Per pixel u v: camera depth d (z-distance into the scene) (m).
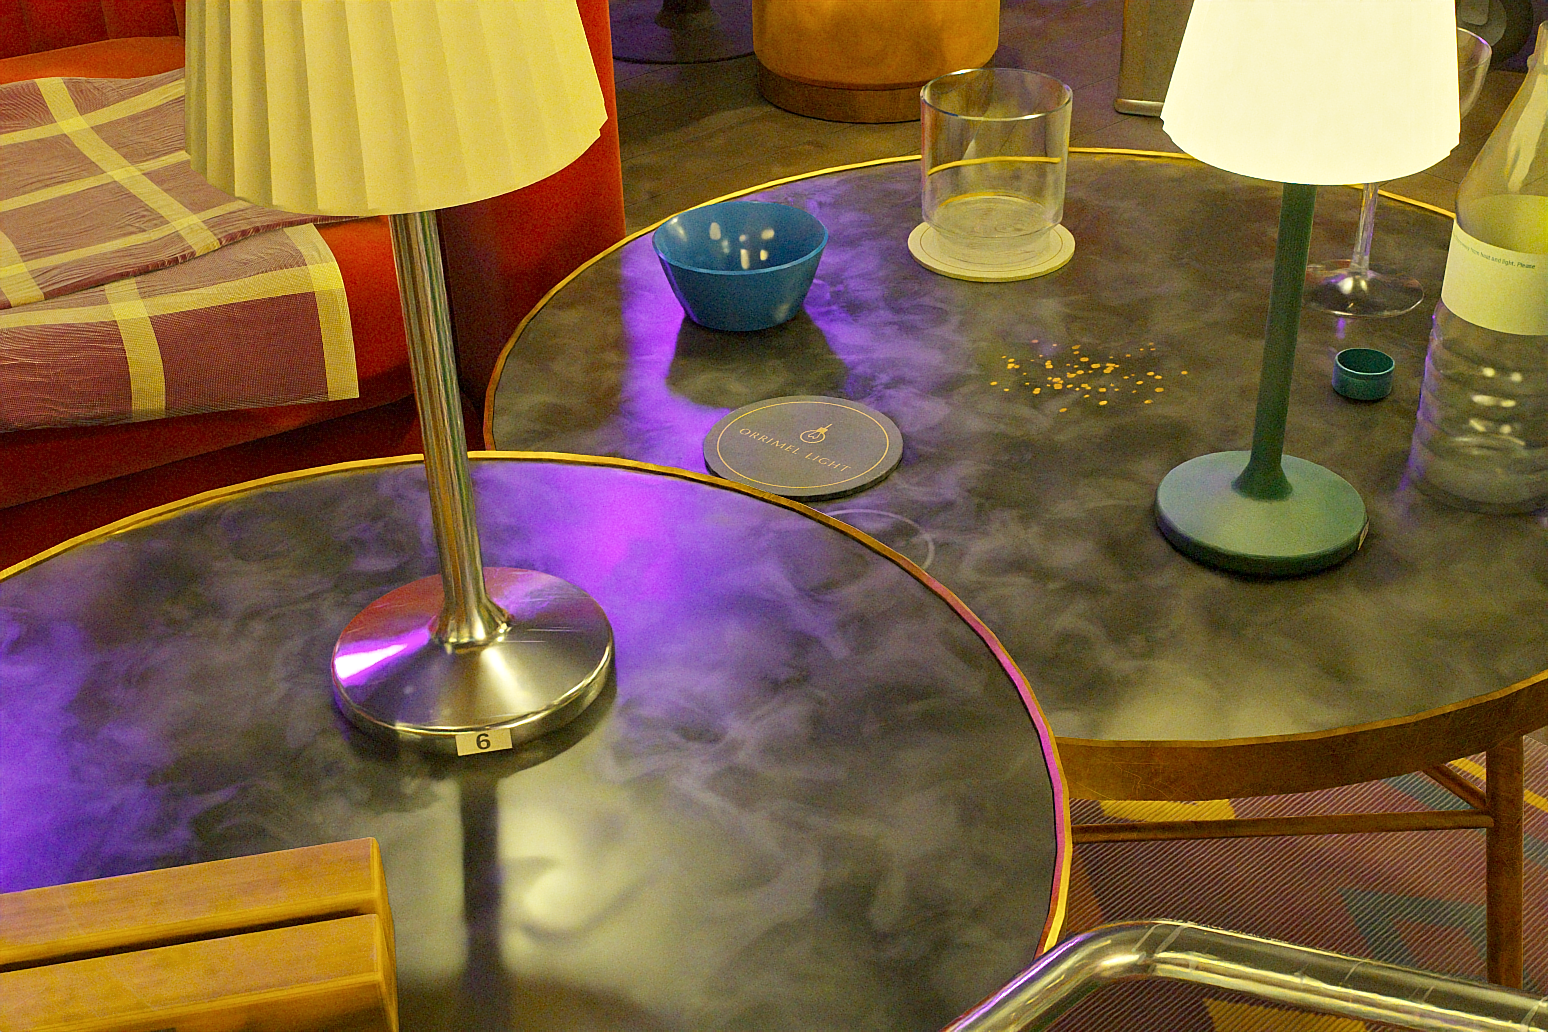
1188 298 1.025
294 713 0.595
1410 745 0.721
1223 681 0.741
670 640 0.622
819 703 0.591
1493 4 2.522
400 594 0.627
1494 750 0.941
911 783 0.558
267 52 0.456
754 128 2.463
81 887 0.482
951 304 1.028
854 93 2.443
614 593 0.646
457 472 0.565
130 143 1.224
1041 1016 0.240
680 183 2.314
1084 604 0.787
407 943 0.509
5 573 0.665
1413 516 0.836
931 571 0.812
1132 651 0.759
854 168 1.195
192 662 0.620
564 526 0.683
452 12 0.457
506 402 0.951
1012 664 0.601
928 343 0.990
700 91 2.587
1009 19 2.806
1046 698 0.735
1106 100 2.509
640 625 0.629
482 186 0.473
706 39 2.745
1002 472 0.879
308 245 1.073
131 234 1.100
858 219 1.129
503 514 0.691
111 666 0.619
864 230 1.115
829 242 1.102
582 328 1.018
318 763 0.574
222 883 0.481
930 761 0.566
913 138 2.416
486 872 0.531
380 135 0.461
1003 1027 0.237
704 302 0.991
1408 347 0.970
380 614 0.616
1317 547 0.797
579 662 0.592
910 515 0.850
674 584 0.649
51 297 1.034
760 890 0.522
